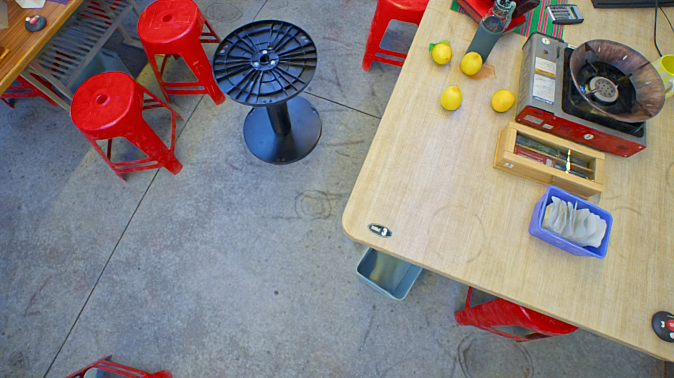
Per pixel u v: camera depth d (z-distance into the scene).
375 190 0.896
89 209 1.639
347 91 1.873
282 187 1.689
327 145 1.765
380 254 1.587
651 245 0.853
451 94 0.914
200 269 1.555
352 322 1.490
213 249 1.586
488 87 1.008
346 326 1.484
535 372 1.419
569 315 0.795
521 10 1.022
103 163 1.723
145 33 1.436
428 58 1.038
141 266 1.553
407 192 0.895
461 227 0.866
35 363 1.401
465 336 1.471
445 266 0.834
